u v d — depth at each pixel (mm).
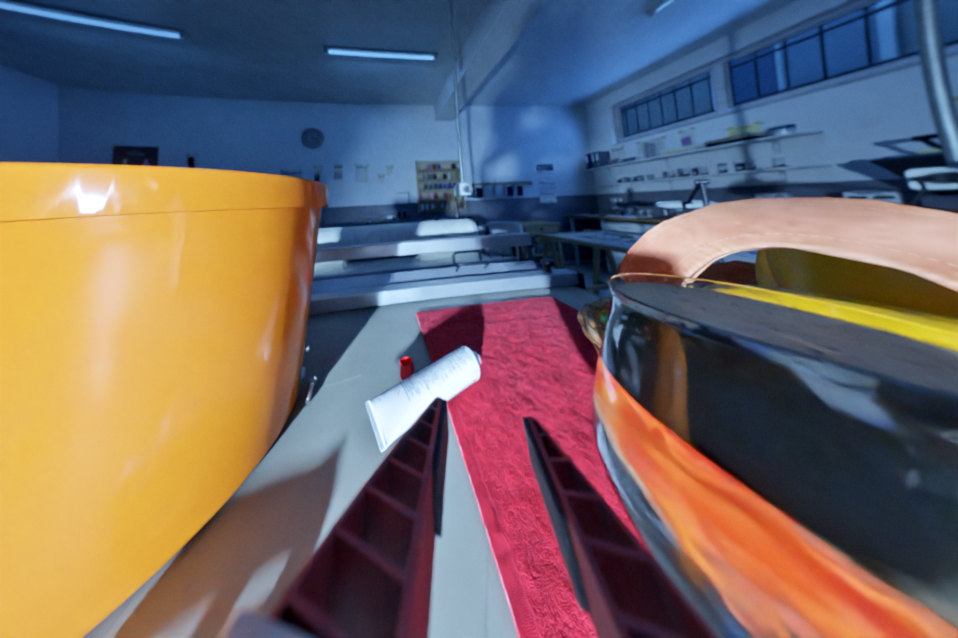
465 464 202
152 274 158
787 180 2300
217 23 1939
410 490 65
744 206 150
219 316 179
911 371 69
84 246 147
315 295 507
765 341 74
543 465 72
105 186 143
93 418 153
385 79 2777
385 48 2251
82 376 150
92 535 158
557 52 2501
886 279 156
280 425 235
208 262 173
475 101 3507
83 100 2891
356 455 215
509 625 145
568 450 211
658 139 3052
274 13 1842
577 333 370
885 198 1849
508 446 212
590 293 532
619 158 3320
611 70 2955
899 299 152
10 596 151
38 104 2739
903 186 1979
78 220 146
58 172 139
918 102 1948
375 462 209
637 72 3069
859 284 160
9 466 147
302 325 259
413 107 3496
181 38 2031
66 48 2298
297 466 213
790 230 140
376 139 3361
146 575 171
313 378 293
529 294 530
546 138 3799
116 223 151
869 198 1883
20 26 2108
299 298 246
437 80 2862
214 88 2855
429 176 3354
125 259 153
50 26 2078
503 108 3731
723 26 2454
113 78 2696
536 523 172
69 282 146
